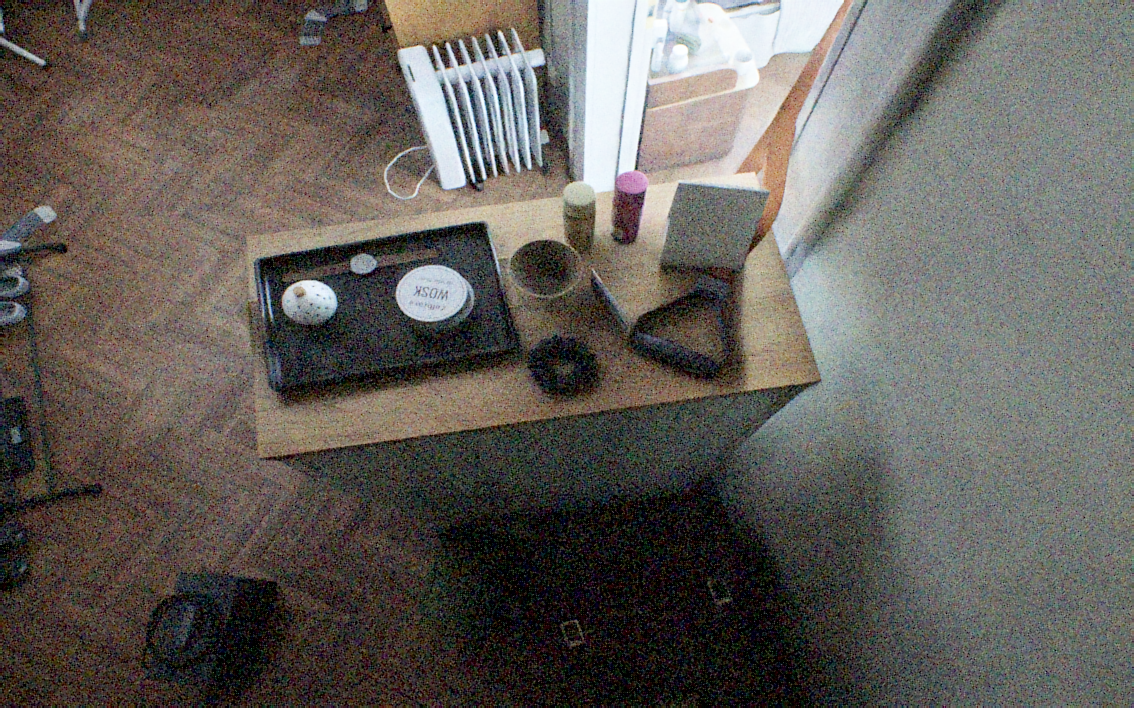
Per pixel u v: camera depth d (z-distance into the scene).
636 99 2.374
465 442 1.196
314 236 1.221
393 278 1.187
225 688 2.318
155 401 2.637
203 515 2.499
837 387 1.321
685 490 2.333
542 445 1.310
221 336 2.719
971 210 0.834
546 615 1.979
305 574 2.431
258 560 2.459
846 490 1.436
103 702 2.307
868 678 1.673
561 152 2.975
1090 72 0.634
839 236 1.136
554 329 1.162
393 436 1.106
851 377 1.255
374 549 2.457
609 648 1.950
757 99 3.054
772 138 1.134
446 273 1.114
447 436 1.134
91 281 2.799
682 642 2.351
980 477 0.991
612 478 1.839
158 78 3.117
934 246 0.920
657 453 1.571
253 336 1.143
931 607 1.256
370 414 1.118
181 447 2.579
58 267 2.821
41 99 3.086
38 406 2.634
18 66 3.145
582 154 2.642
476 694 2.305
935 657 1.306
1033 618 0.983
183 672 2.059
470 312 1.128
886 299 1.067
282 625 2.379
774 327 1.159
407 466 1.319
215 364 2.682
